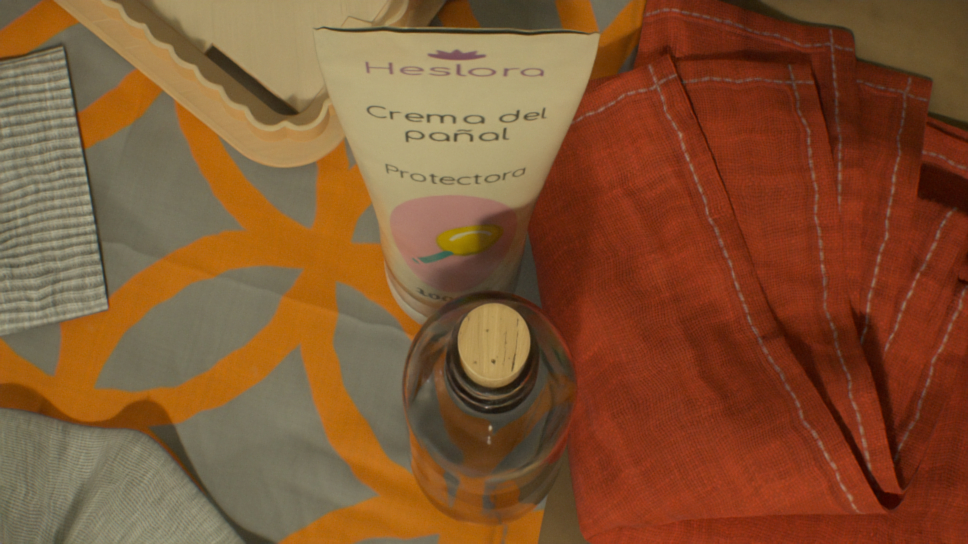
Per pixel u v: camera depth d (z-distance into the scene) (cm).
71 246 58.6
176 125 59.8
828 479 54.6
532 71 46.2
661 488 55.1
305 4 60.3
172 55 59.0
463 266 53.0
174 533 56.8
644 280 56.6
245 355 58.3
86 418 57.8
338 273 58.9
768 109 58.4
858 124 58.8
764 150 57.8
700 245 56.9
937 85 60.4
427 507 57.4
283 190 59.4
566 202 57.6
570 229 57.4
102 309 58.3
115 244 59.0
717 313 56.5
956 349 57.2
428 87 46.8
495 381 48.1
